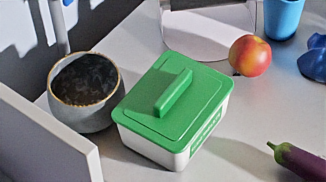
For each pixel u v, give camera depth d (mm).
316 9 1201
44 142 855
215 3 1126
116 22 1343
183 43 1162
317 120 1062
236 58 1080
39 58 1199
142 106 1000
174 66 1042
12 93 858
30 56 1176
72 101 1099
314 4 1208
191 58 1142
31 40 1158
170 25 1187
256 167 1017
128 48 1163
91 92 1109
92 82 1111
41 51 1194
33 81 1217
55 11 1095
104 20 1306
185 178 1010
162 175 1014
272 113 1073
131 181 1010
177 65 1043
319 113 1070
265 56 1077
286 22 1114
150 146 992
